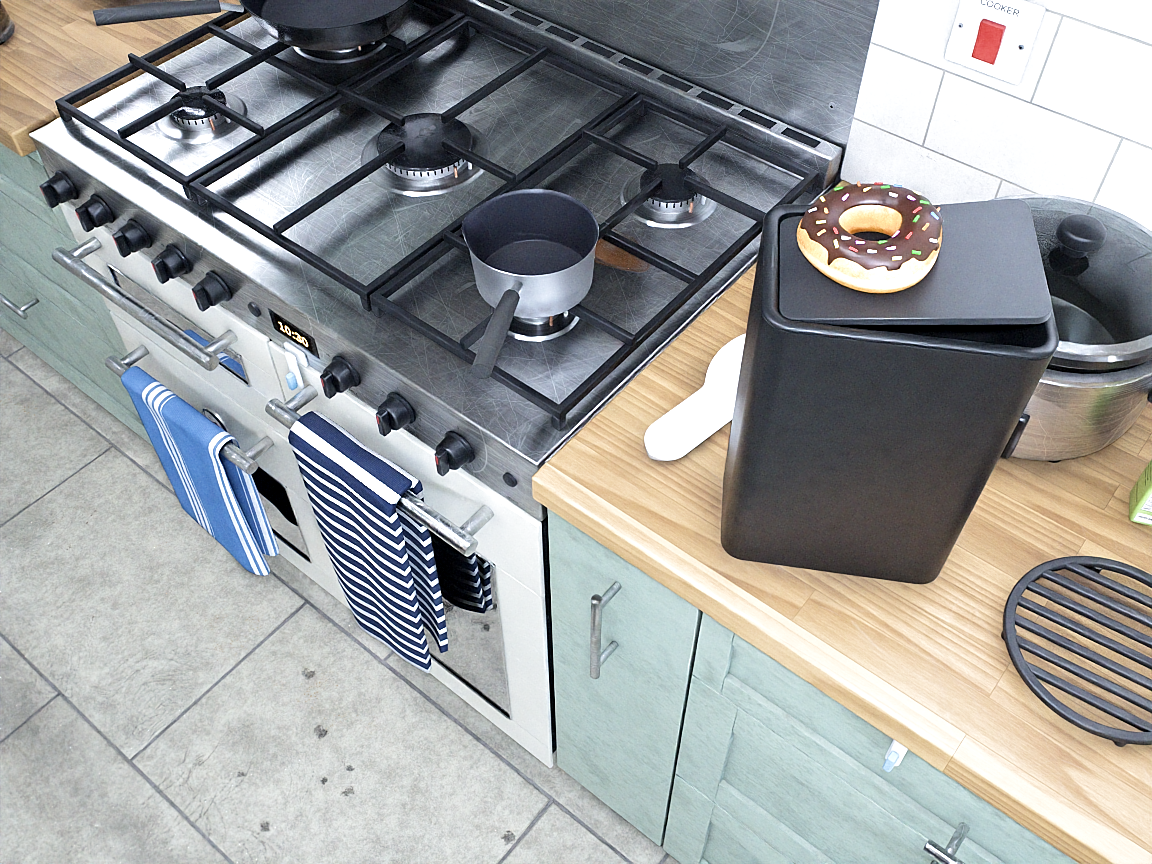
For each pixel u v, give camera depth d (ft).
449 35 5.167
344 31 4.844
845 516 3.069
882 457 2.833
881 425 2.733
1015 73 3.758
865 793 3.556
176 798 5.918
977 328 3.044
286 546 6.197
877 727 3.115
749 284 4.143
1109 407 3.327
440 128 4.681
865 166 4.433
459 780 5.971
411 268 4.088
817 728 3.551
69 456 7.435
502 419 3.738
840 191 2.630
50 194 4.822
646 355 3.930
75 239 5.308
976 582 3.295
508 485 3.830
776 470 2.953
